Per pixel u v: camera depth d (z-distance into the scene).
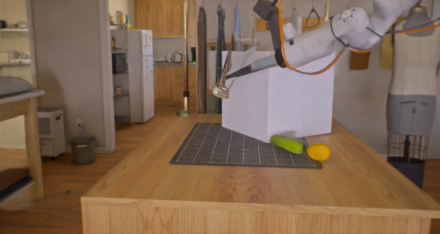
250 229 0.831
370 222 0.801
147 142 1.342
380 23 0.813
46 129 4.047
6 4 8.181
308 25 3.940
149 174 1.004
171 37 7.648
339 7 3.899
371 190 0.890
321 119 1.439
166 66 7.457
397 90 2.711
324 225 0.812
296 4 3.937
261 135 1.350
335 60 0.833
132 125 5.947
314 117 1.419
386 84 3.974
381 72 3.960
